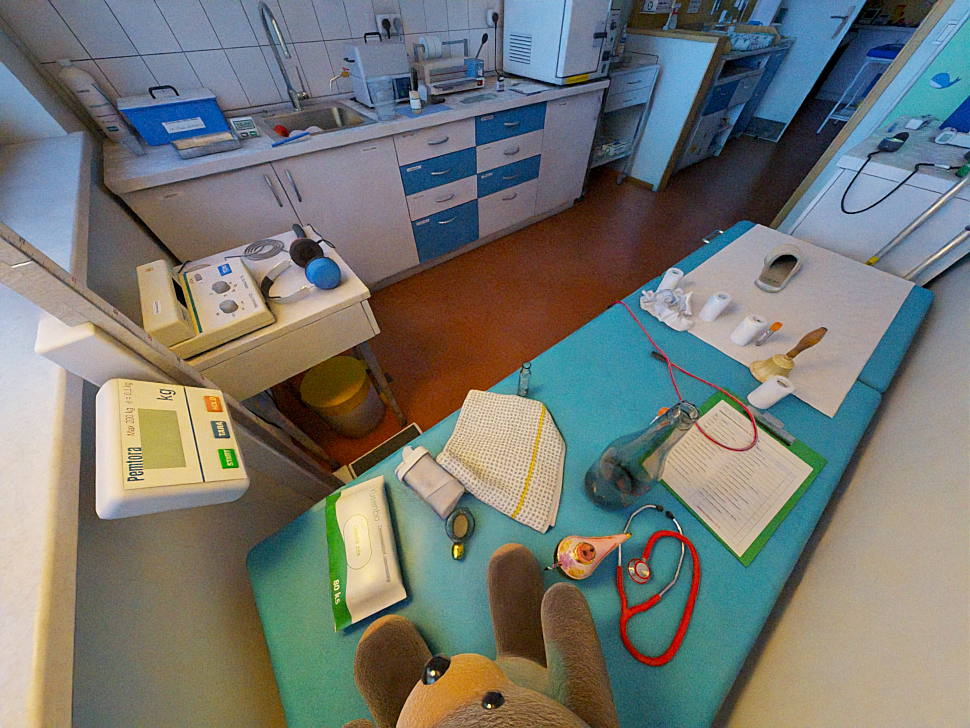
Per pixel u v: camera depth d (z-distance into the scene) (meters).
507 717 0.180
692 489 0.577
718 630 0.455
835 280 0.978
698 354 0.787
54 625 0.256
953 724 0.265
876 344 0.809
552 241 2.383
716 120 2.965
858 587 0.436
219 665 0.417
